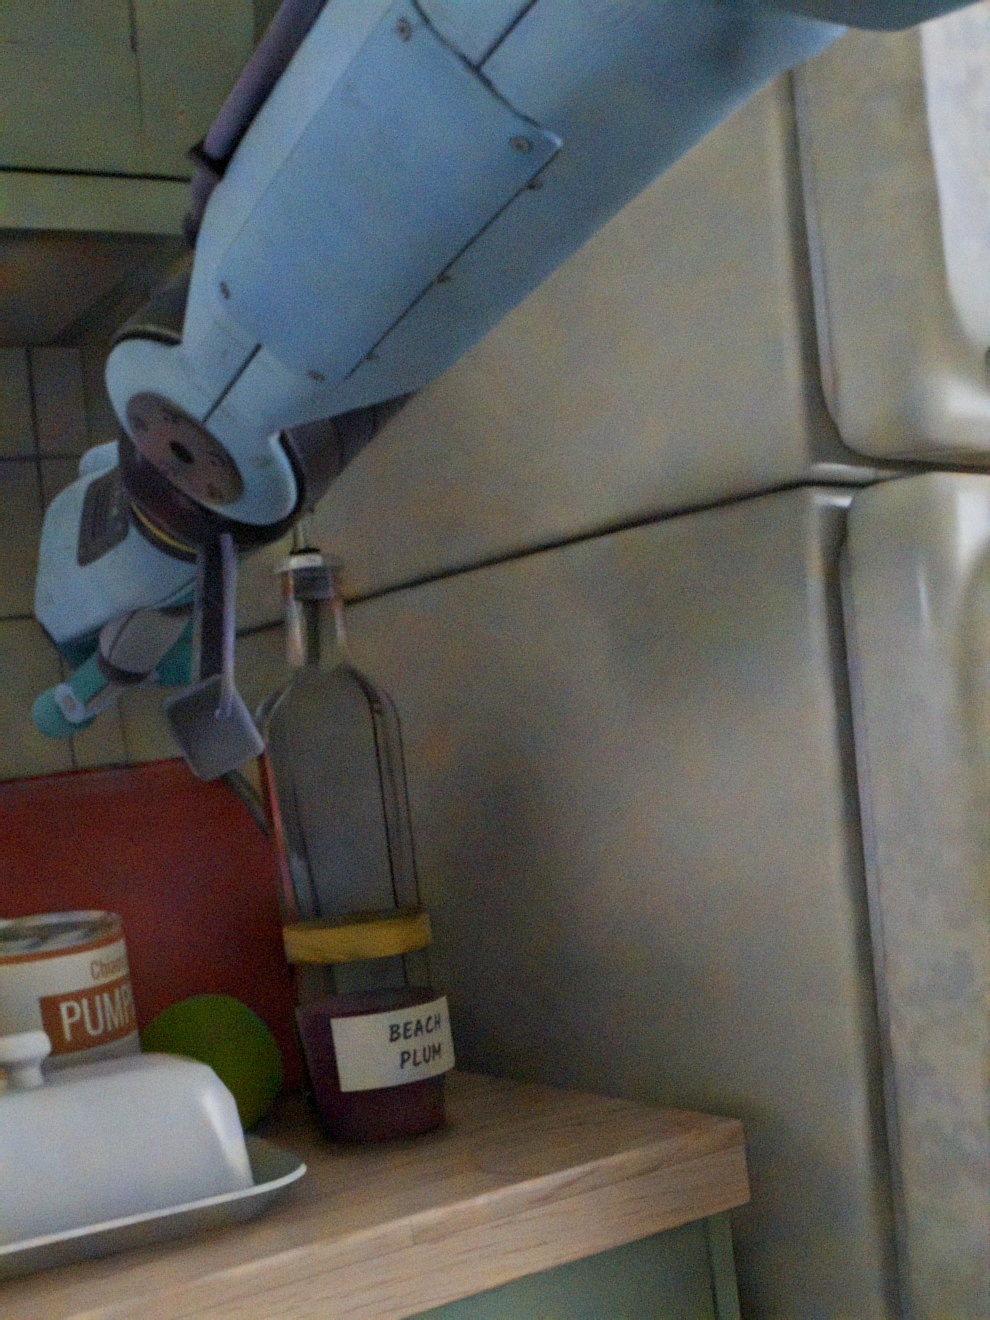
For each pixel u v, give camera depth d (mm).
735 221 620
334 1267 578
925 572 596
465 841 864
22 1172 560
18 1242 547
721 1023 741
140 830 835
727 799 704
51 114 717
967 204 576
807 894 681
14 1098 571
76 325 995
